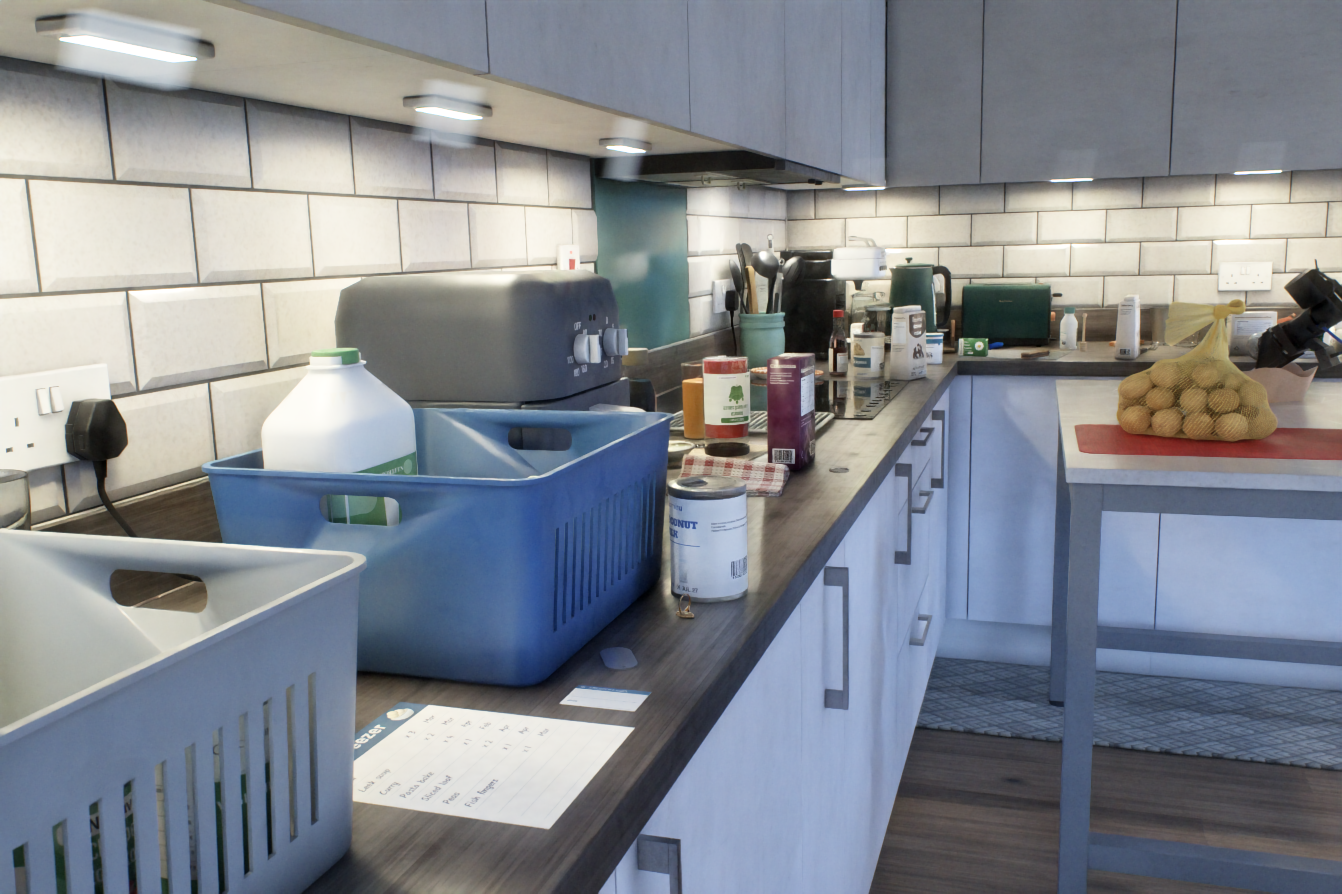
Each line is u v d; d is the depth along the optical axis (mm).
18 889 482
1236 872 1887
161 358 1165
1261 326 3111
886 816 2149
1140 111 3145
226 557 670
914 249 3771
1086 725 1918
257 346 1306
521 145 1947
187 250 1196
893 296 3572
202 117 1211
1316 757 2720
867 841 1914
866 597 1820
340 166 1448
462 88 1240
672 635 1004
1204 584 3110
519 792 720
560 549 902
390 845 661
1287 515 1768
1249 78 3050
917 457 2481
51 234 1033
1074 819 1952
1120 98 3155
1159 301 3566
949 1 3247
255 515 924
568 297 1305
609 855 686
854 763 1752
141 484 1146
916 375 2783
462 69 983
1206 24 3059
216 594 675
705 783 965
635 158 2224
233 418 1271
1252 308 3479
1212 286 3512
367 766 763
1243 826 2431
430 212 1660
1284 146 3053
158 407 1164
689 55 1556
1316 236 3406
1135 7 3104
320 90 1225
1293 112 3033
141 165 1132
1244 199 3443
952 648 3425
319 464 928
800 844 1365
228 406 1263
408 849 656
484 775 745
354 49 986
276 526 920
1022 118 3241
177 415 1189
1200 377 2031
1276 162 3065
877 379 2809
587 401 1357
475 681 899
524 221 1956
